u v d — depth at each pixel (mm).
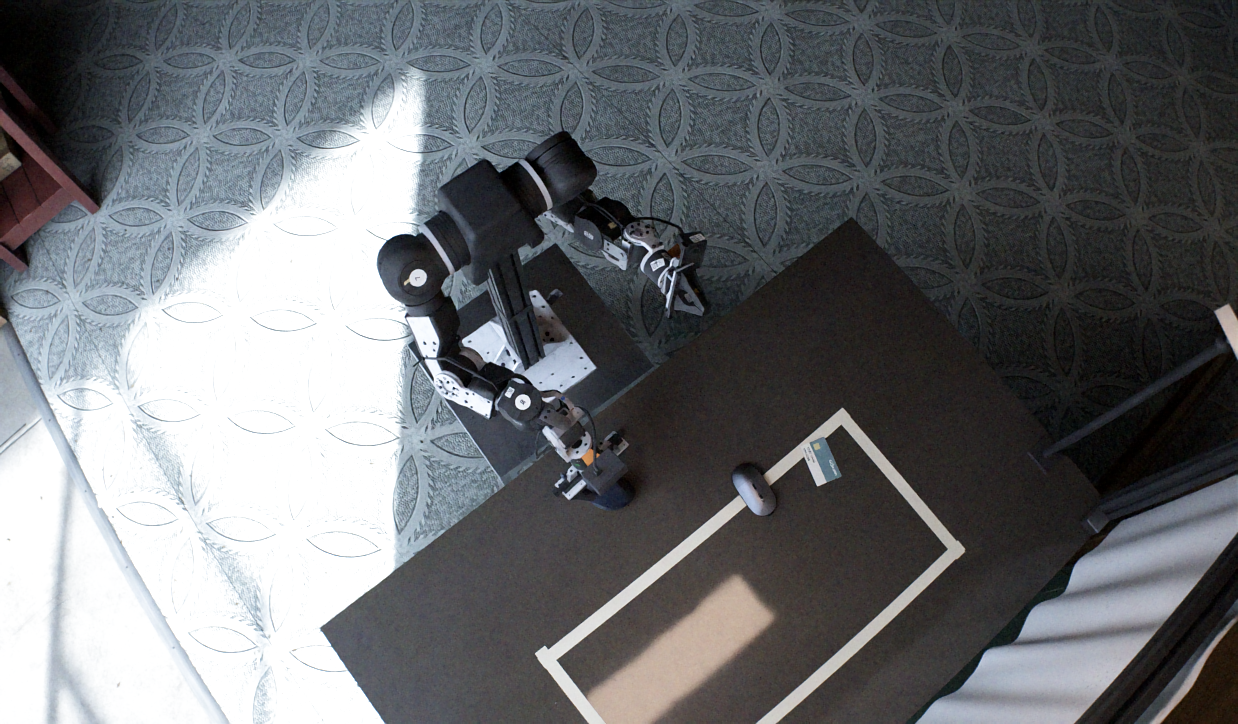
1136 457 2226
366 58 3067
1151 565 1360
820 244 1940
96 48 3141
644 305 2748
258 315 2762
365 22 3120
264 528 2548
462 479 2588
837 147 2915
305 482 2590
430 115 2981
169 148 2974
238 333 2744
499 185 1478
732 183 2876
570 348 2194
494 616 1705
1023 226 2818
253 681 2406
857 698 1641
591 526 1757
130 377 2704
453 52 3063
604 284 2771
